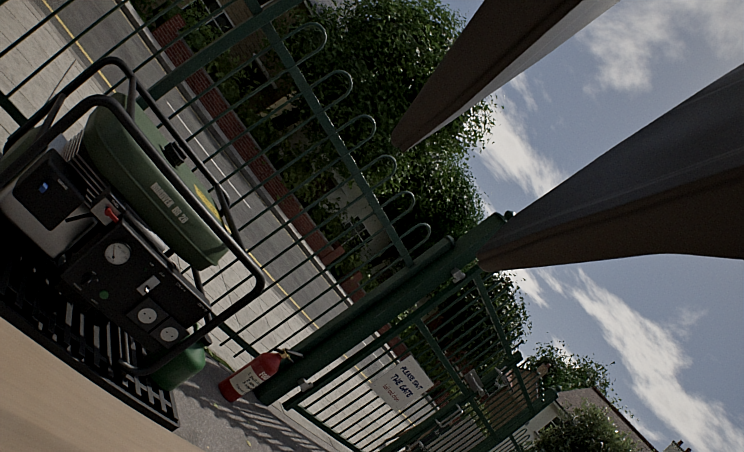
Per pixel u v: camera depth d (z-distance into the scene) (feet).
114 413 0.430
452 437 11.886
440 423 10.561
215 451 5.411
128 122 2.996
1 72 5.906
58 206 3.152
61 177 3.069
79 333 3.750
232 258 14.135
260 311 12.983
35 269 4.150
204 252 4.042
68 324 3.658
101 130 3.248
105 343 4.109
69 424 0.353
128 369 3.976
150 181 3.517
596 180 0.194
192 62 5.226
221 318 4.150
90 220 3.615
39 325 3.697
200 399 6.088
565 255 0.180
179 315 4.032
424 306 8.547
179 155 4.028
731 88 0.177
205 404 6.120
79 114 2.808
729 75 0.196
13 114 4.565
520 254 0.197
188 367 4.519
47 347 3.330
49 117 3.298
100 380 3.710
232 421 6.525
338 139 6.655
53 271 4.000
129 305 3.764
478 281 8.765
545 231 0.183
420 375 9.460
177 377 4.519
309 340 8.316
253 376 6.895
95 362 3.702
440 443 11.782
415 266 8.433
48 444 0.315
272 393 8.189
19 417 0.305
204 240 3.984
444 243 8.495
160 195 3.598
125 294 3.699
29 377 0.343
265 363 6.919
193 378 6.348
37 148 2.765
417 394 9.781
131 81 3.980
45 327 3.361
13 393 0.315
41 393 0.345
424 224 8.107
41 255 3.902
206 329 4.138
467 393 10.718
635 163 0.179
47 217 3.146
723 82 0.192
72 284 3.434
